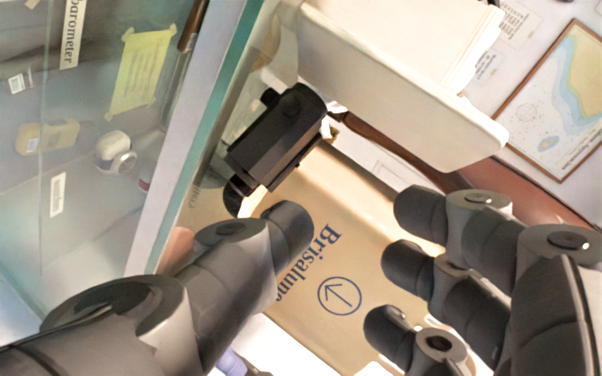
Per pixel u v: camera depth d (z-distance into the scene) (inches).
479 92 80.36
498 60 76.04
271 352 28.25
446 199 3.42
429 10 7.31
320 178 17.72
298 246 3.72
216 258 2.75
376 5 7.43
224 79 7.15
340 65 8.25
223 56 7.14
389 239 16.57
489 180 16.77
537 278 2.00
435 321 37.17
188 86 7.87
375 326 4.14
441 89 6.84
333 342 19.39
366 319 4.32
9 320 21.96
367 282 17.62
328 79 9.37
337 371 19.73
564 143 73.90
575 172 75.20
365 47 7.19
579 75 68.23
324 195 17.44
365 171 21.26
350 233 17.39
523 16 70.66
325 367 28.96
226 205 11.11
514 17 71.59
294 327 20.29
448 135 7.62
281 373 27.16
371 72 7.57
